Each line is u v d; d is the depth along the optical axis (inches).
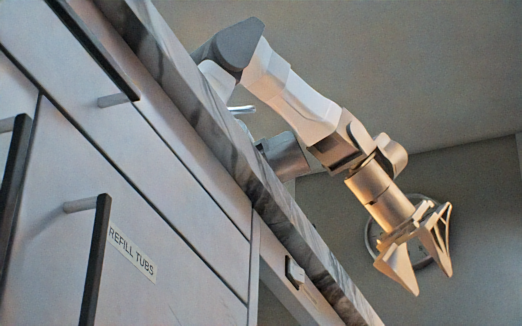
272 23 129.78
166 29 31.27
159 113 31.64
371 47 133.08
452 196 146.51
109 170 27.85
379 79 138.59
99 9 29.22
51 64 26.08
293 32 131.09
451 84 139.04
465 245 141.41
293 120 59.07
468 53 133.53
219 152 35.20
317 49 133.75
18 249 23.11
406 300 140.38
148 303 28.50
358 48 133.32
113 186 27.89
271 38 132.21
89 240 26.12
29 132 22.16
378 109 144.28
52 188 24.95
